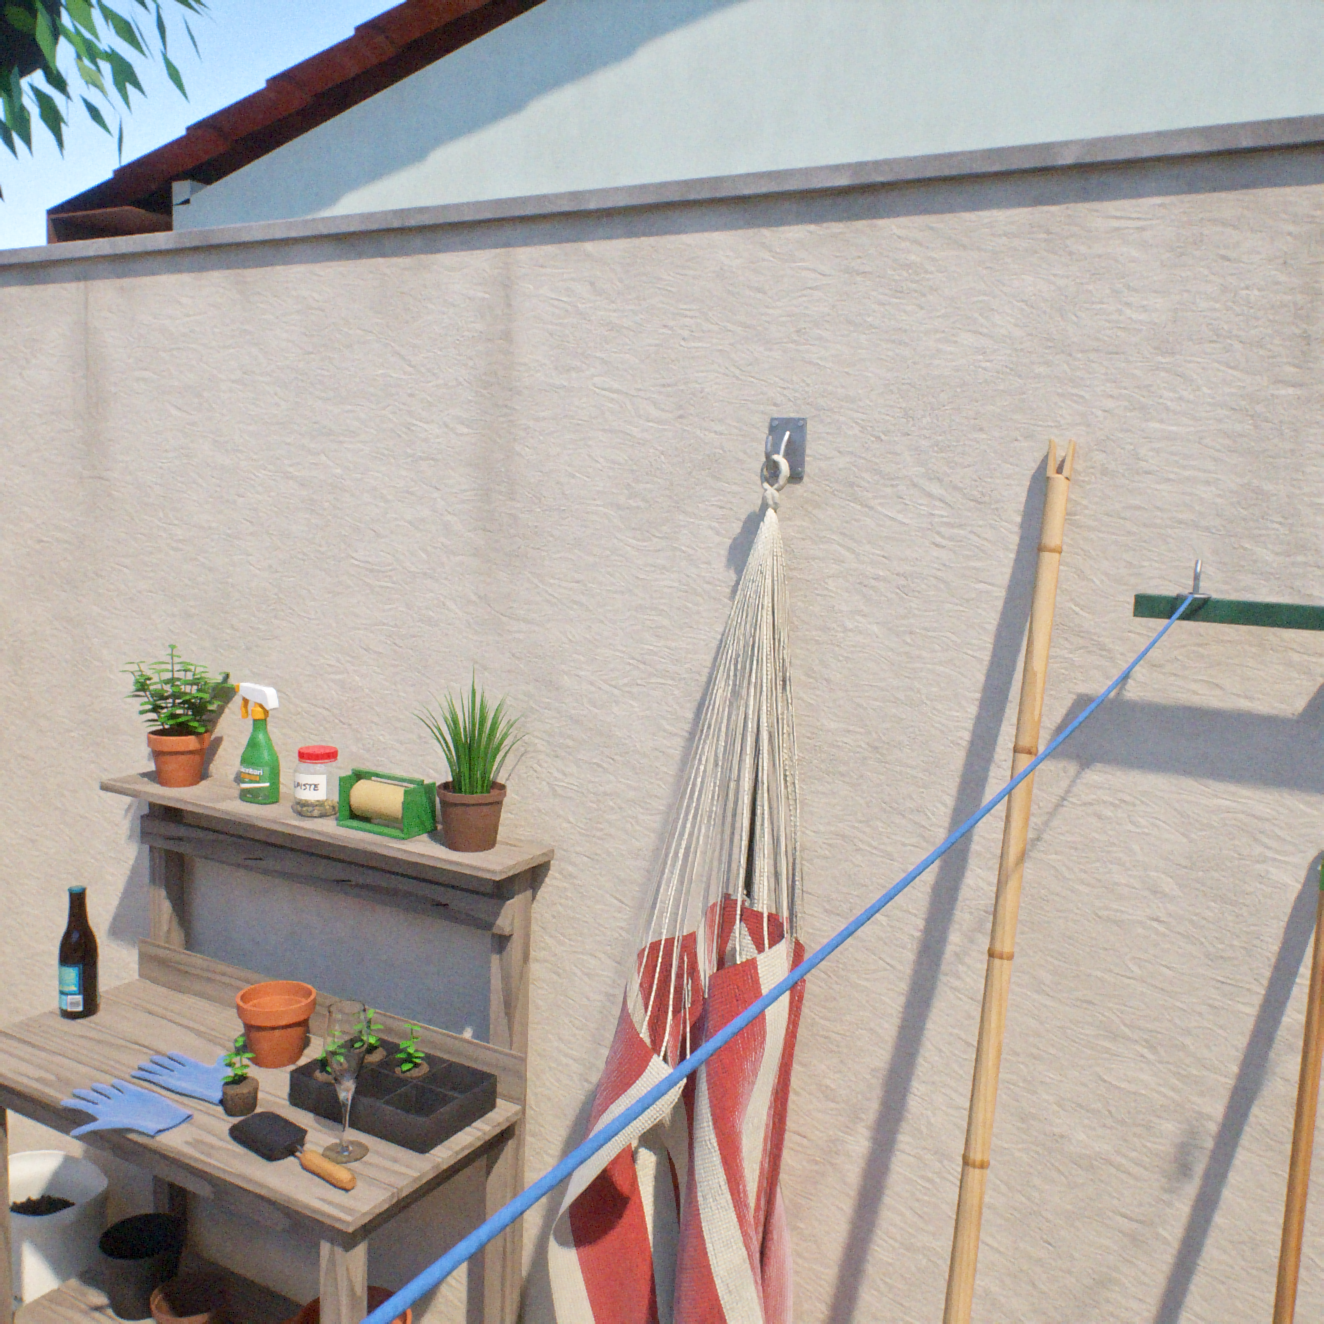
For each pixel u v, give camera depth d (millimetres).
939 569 1814
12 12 6445
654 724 2076
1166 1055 1715
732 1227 1808
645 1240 2009
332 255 2336
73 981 2436
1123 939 1730
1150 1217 1745
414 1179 1936
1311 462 1567
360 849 2430
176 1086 2174
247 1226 2689
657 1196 2025
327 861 2337
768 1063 1872
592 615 2118
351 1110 2072
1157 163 1625
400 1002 2412
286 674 2489
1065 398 1707
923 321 1795
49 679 2867
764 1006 521
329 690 2435
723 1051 1818
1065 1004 1778
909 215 1792
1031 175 1704
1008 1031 1822
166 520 2625
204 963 2556
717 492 1981
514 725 2219
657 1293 2002
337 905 2474
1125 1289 1770
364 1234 1892
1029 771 888
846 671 1899
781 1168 2029
